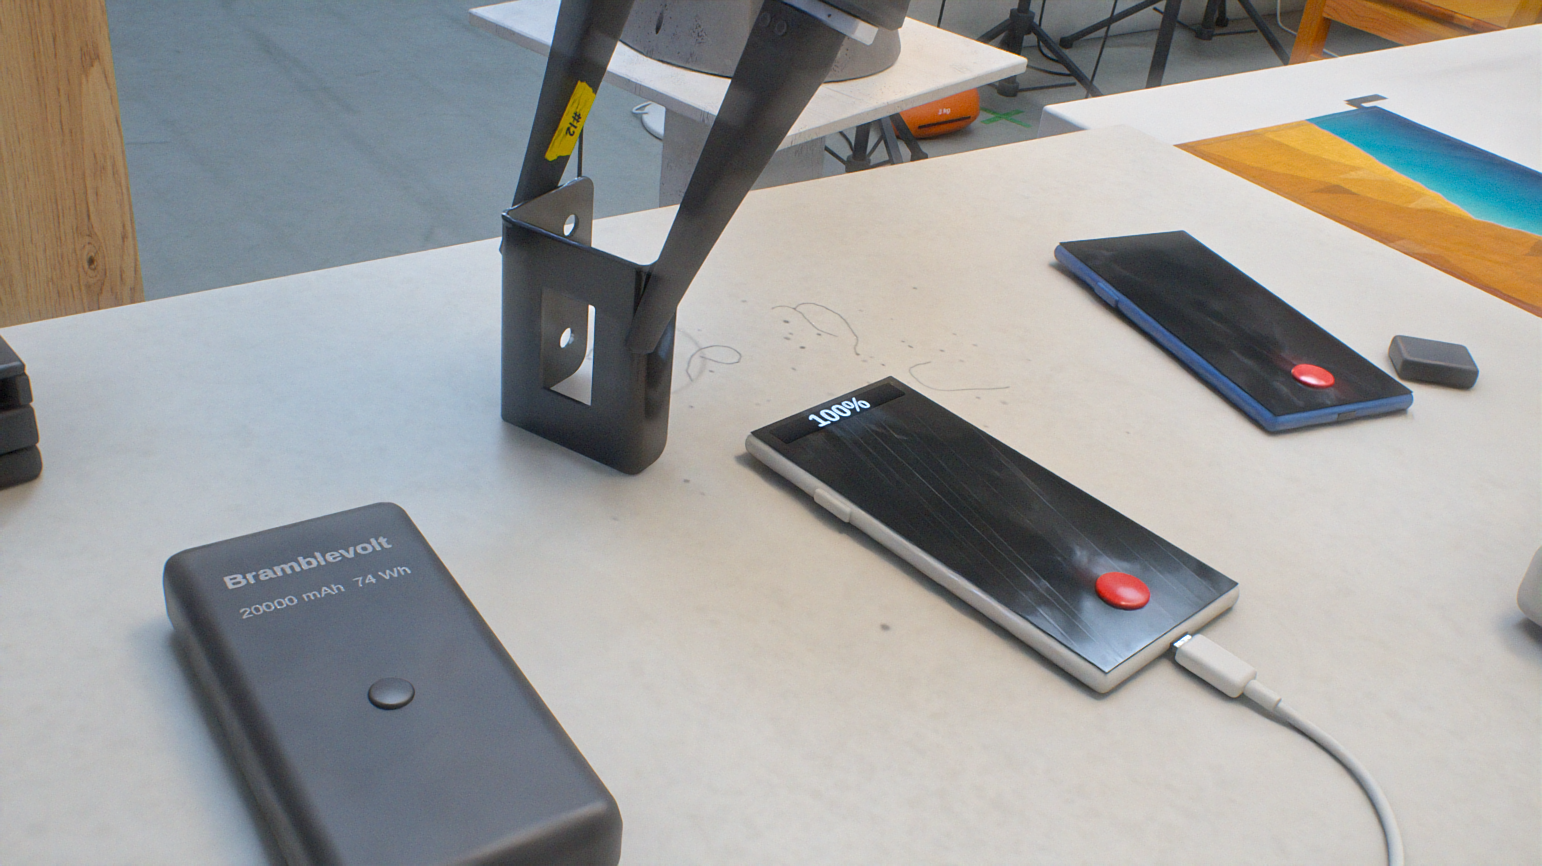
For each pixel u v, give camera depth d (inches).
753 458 20.27
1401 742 16.85
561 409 19.59
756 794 15.03
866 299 24.76
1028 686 16.92
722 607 17.49
